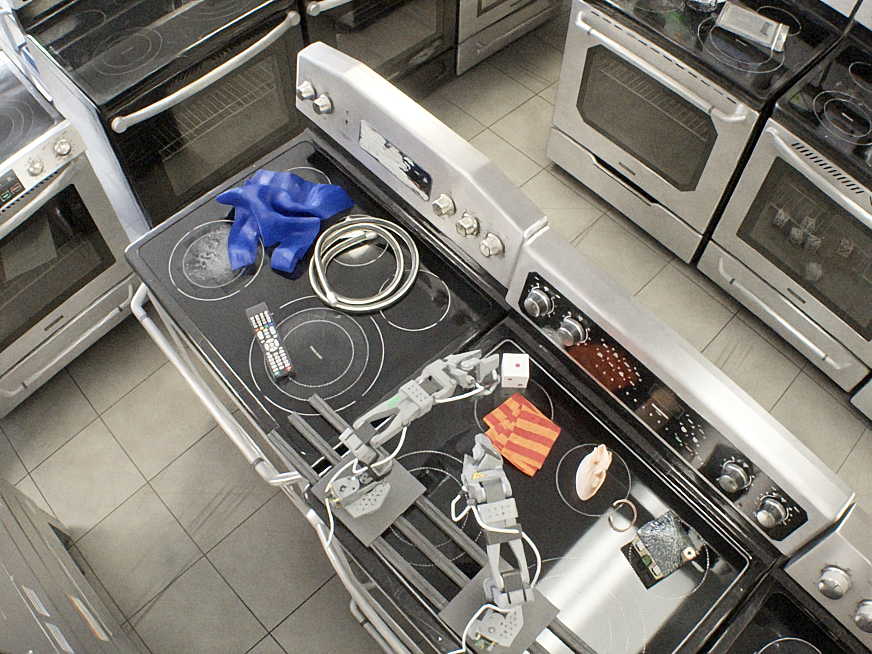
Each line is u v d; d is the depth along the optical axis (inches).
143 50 82.26
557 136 113.53
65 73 80.72
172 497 92.33
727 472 49.31
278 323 63.63
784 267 94.45
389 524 54.08
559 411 59.98
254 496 92.77
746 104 82.00
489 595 47.40
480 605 51.24
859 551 44.05
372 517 54.32
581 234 114.06
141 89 80.79
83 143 76.51
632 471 57.49
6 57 82.74
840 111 79.37
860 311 94.88
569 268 54.00
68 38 84.15
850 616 46.79
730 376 102.26
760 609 51.95
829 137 76.89
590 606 52.27
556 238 55.31
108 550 88.47
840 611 47.32
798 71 82.58
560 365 61.71
